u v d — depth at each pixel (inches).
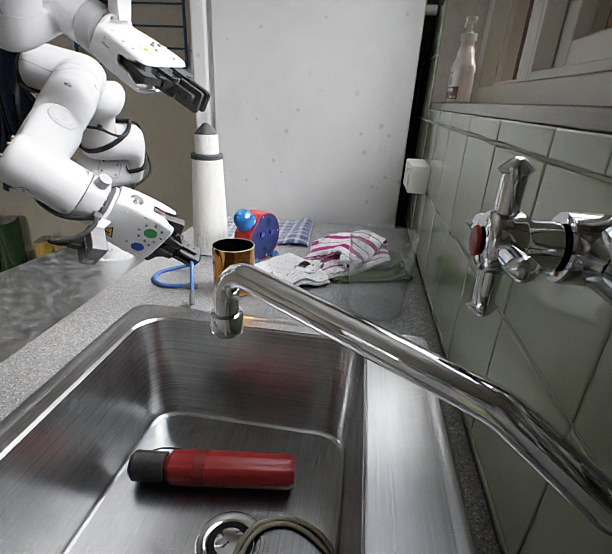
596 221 6.33
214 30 44.65
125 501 23.09
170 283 32.25
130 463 23.36
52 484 19.43
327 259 34.82
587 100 19.00
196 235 37.56
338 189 49.45
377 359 6.92
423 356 6.53
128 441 25.81
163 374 28.43
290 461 23.63
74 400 20.69
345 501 21.78
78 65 29.46
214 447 26.89
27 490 17.95
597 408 9.64
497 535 14.49
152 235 26.12
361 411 21.00
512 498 13.62
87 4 22.92
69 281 43.46
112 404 23.94
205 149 34.62
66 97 27.79
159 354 27.85
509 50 37.19
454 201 26.36
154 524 21.94
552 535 11.00
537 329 13.07
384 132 46.12
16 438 17.37
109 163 45.07
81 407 21.24
